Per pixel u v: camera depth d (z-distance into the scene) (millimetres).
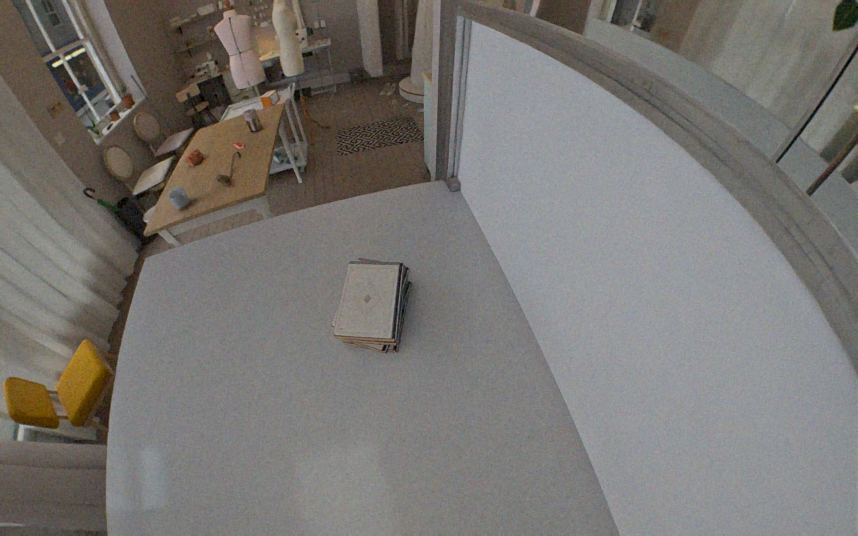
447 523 448
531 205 572
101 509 641
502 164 646
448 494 483
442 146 1764
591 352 474
